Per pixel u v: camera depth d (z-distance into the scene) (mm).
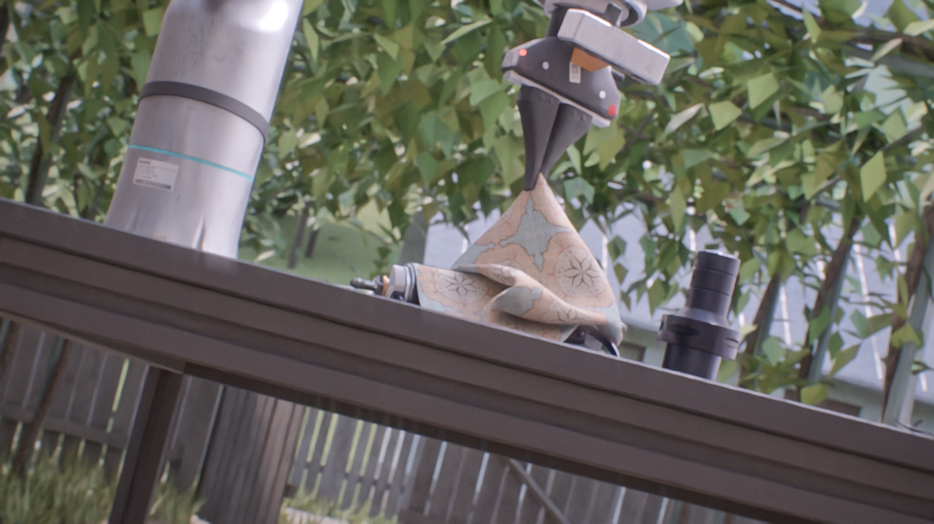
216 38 2290
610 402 1580
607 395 1581
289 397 3332
